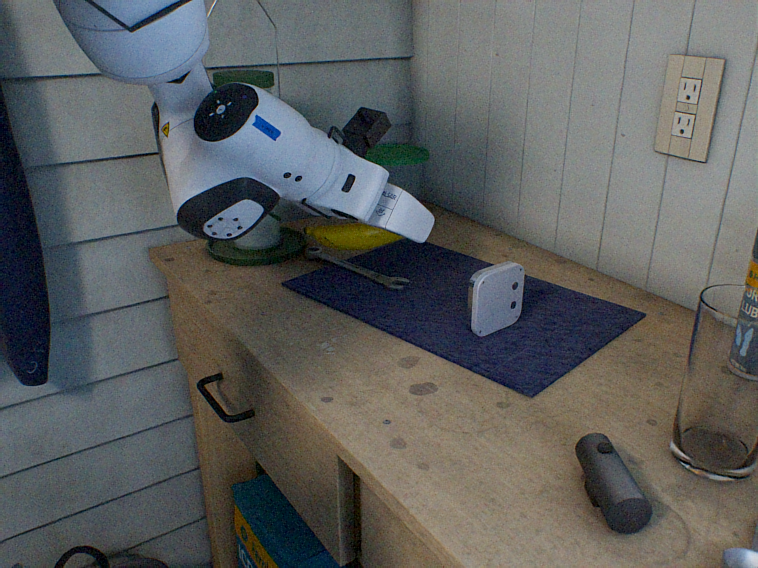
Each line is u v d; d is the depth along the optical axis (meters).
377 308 0.835
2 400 1.002
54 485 1.099
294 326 0.797
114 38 0.517
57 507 1.111
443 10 1.117
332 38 1.111
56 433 1.069
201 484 1.266
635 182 0.887
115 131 0.968
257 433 0.814
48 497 1.098
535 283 0.914
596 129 0.919
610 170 0.917
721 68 0.751
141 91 0.975
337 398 0.661
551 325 0.801
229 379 0.858
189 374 1.111
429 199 1.267
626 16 0.843
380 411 0.642
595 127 0.919
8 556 1.096
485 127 1.098
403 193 0.793
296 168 0.717
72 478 1.113
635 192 0.891
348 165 0.763
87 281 1.018
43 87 0.904
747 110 0.747
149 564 1.089
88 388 1.080
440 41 1.140
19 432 1.037
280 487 0.789
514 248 1.045
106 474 1.144
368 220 0.802
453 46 1.116
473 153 1.136
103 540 1.182
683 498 0.539
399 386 0.682
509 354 0.737
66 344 1.034
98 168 0.978
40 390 1.029
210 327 0.874
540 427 0.623
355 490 0.667
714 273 0.824
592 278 0.942
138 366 1.107
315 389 0.675
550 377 0.694
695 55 0.781
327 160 0.747
